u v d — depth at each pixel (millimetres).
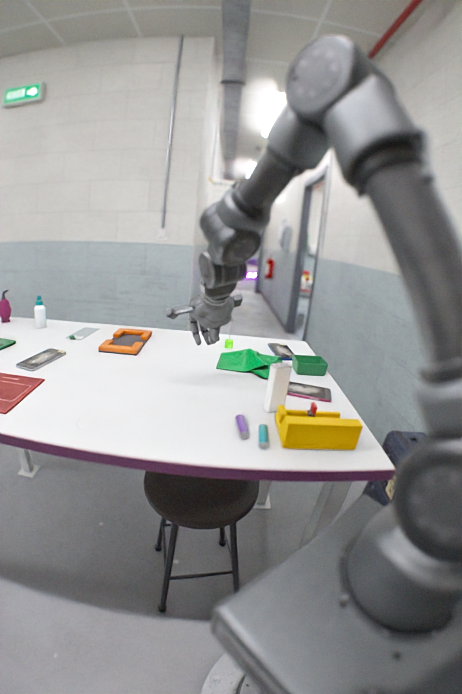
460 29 767
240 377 833
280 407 622
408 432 1142
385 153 238
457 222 1044
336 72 239
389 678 185
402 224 244
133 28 1442
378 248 1778
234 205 432
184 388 742
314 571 321
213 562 1063
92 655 649
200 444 541
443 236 225
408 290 259
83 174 1898
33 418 543
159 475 798
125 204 1977
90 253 2089
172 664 667
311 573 318
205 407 667
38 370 741
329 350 2583
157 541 1062
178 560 1056
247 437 566
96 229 2032
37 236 2039
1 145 1789
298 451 541
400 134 224
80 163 1870
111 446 504
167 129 1803
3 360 769
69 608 784
